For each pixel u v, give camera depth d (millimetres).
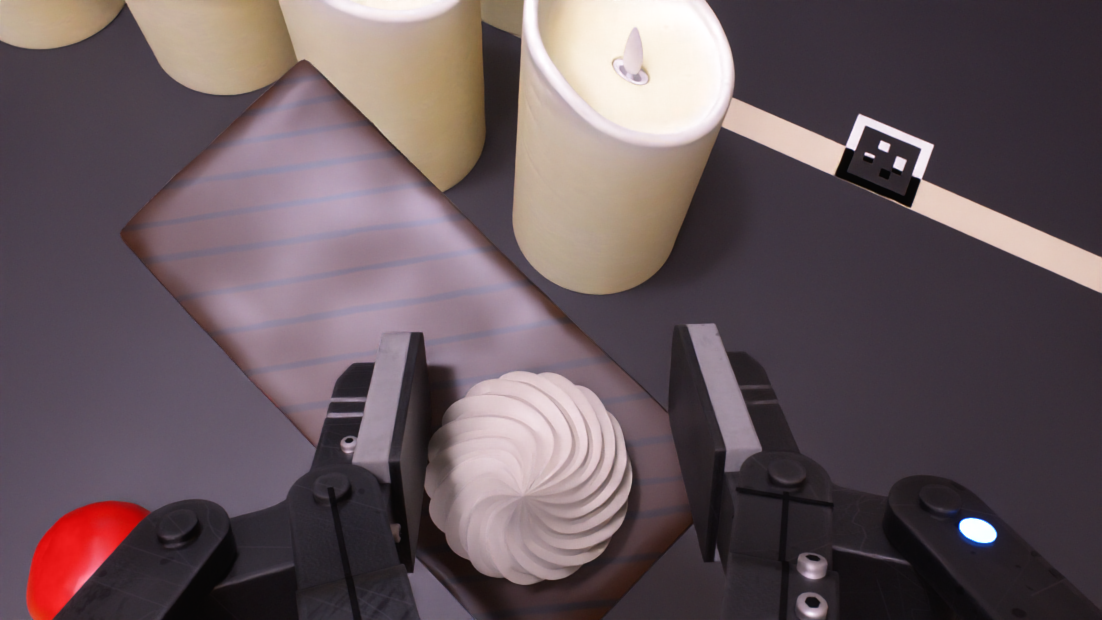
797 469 119
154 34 468
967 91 536
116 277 465
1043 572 105
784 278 485
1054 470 454
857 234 497
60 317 456
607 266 442
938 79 538
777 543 110
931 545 109
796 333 474
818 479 120
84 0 497
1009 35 553
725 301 478
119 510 369
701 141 356
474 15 396
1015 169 518
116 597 104
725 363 145
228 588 112
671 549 430
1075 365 475
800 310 479
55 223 474
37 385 442
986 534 110
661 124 357
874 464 450
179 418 440
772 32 544
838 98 529
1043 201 511
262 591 115
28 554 414
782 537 111
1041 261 497
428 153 451
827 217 500
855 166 512
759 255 489
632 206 385
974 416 462
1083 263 498
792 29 546
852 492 125
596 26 372
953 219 503
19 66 508
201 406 443
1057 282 493
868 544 116
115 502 376
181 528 111
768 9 550
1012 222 505
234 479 431
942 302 485
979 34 552
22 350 448
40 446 432
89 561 353
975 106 532
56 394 441
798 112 524
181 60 481
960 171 515
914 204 506
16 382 442
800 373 466
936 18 554
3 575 410
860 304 482
